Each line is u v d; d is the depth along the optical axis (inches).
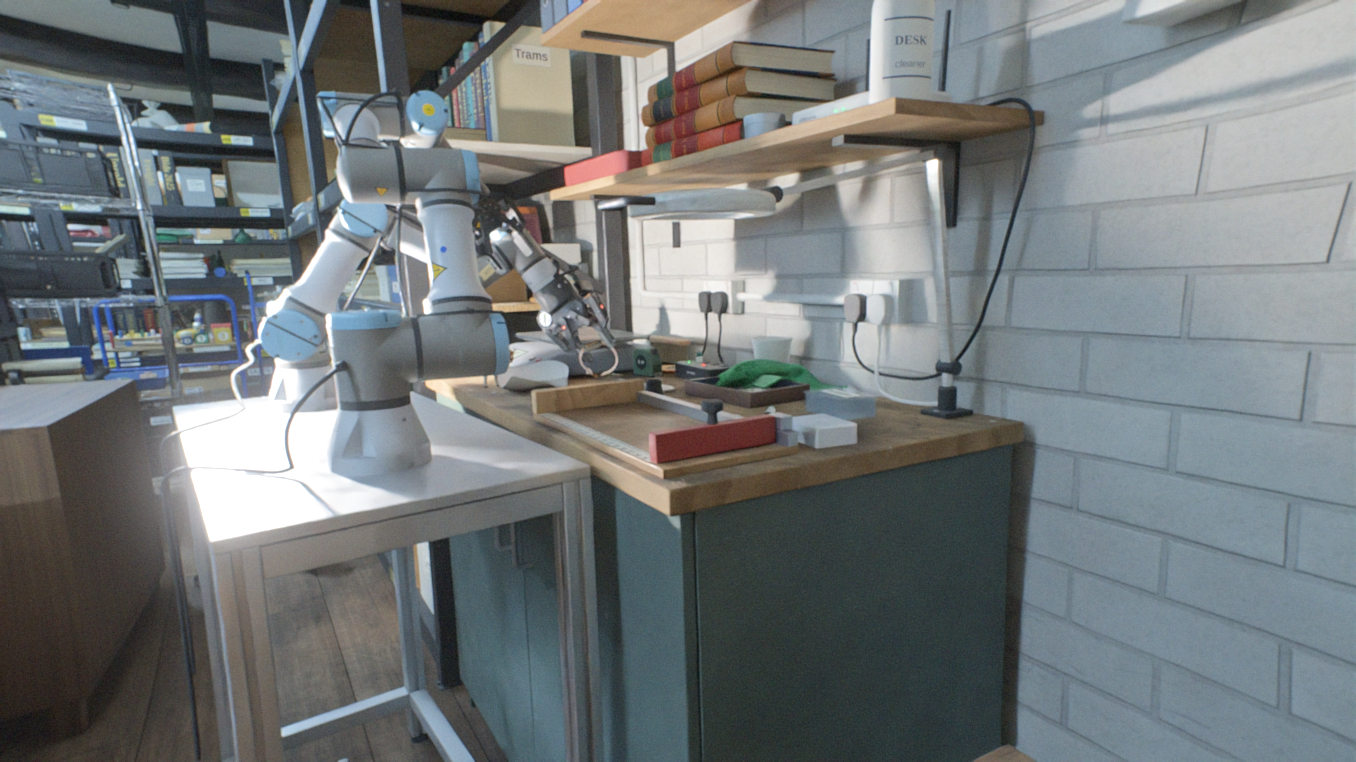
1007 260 45.34
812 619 38.68
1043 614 46.21
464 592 72.90
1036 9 42.26
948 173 47.58
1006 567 46.05
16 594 75.27
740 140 47.82
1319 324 33.63
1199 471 37.89
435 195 40.54
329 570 117.29
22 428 73.24
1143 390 39.61
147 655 93.95
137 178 141.98
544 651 53.32
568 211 100.65
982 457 43.51
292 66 133.52
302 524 31.33
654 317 83.64
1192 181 36.73
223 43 256.97
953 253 48.53
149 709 82.60
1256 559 36.50
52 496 74.84
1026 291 44.52
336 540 32.23
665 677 37.06
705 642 35.44
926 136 44.49
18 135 190.60
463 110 94.45
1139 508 40.53
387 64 71.31
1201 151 36.34
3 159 135.33
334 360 38.34
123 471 96.27
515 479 36.43
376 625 98.56
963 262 47.97
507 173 99.81
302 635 96.72
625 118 83.89
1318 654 35.45
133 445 102.02
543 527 50.50
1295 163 33.80
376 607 103.80
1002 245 45.51
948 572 43.46
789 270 62.56
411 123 46.51
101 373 131.44
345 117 44.01
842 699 40.58
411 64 131.19
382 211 51.80
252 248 408.55
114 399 96.20
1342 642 34.79
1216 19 35.69
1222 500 37.25
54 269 139.54
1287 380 34.64
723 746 36.89
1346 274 32.90
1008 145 44.47
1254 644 37.17
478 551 66.44
